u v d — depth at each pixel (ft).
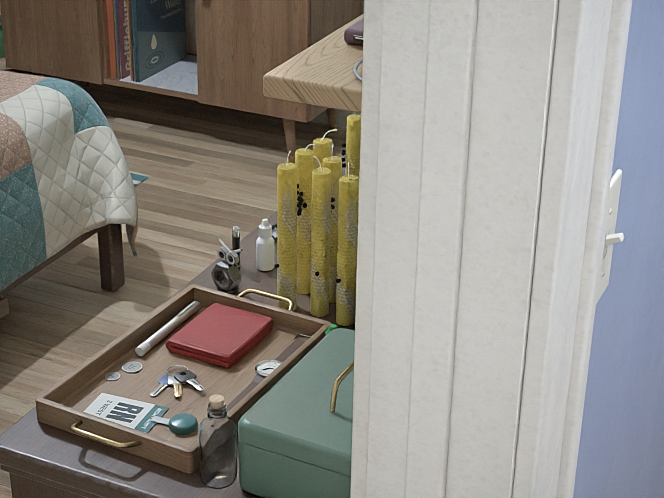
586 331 3.404
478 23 2.874
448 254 3.096
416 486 3.413
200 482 4.561
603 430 4.489
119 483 4.549
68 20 14.836
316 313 5.620
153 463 4.656
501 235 3.057
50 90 10.700
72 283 11.876
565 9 2.799
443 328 3.184
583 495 4.384
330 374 4.675
